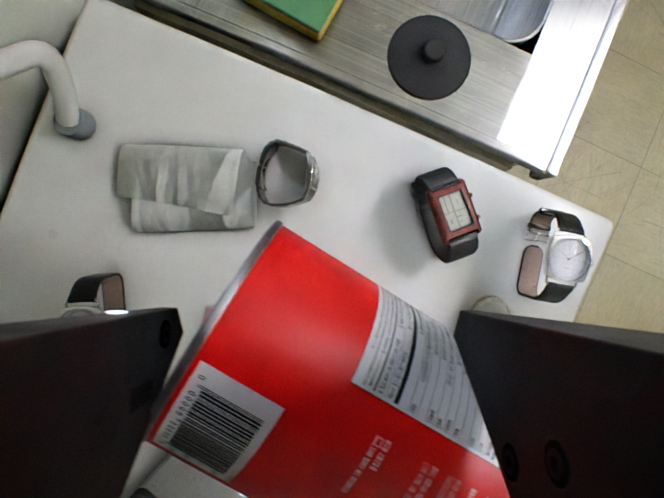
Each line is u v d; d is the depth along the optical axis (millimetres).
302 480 112
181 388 107
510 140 486
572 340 72
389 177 393
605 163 1323
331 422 110
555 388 77
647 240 1341
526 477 87
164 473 381
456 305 402
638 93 1315
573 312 406
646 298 1351
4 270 385
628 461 58
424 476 113
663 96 1318
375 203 394
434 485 113
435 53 450
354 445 111
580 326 85
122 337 93
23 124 417
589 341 68
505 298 403
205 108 384
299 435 110
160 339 116
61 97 331
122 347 93
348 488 112
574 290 405
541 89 484
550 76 483
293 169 390
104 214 386
